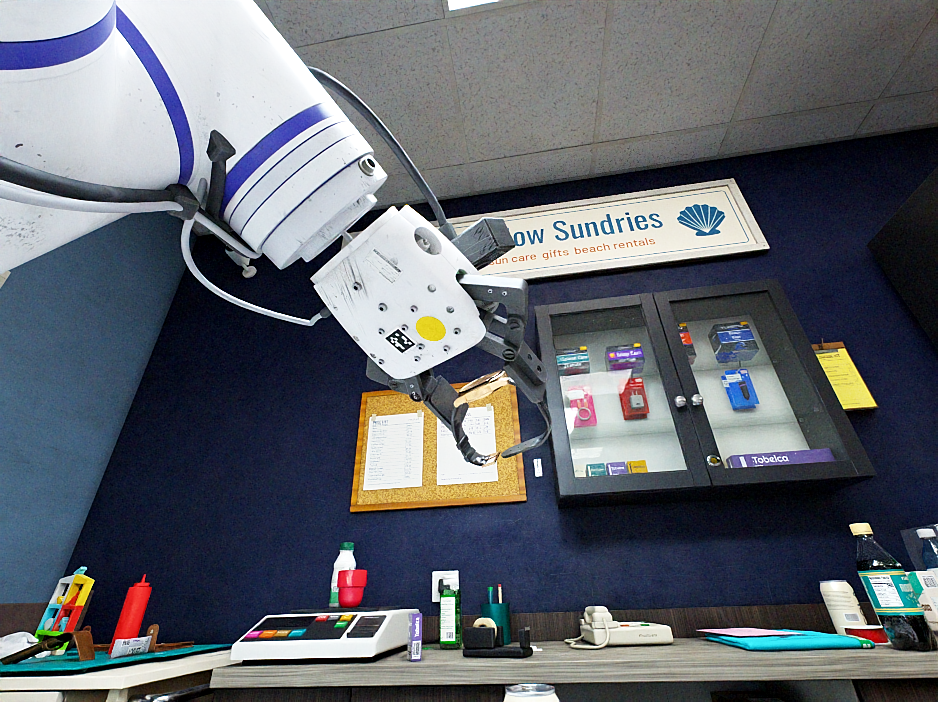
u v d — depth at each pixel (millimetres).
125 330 1917
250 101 218
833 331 1578
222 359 1955
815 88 1825
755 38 1654
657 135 1985
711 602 1232
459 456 1544
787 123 1960
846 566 1225
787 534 1286
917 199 1461
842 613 1013
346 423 1697
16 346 1494
